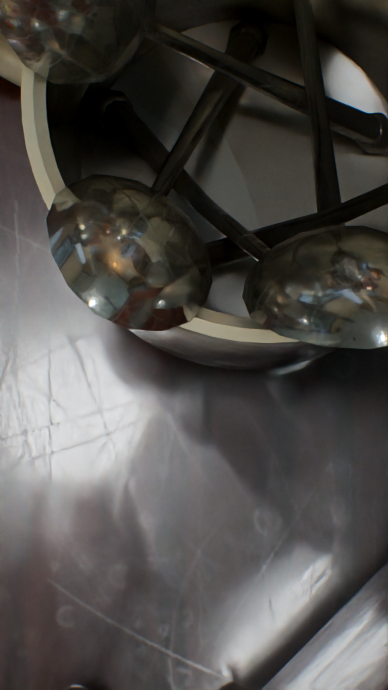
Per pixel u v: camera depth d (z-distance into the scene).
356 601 0.366
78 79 0.296
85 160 0.389
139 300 0.275
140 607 0.389
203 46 0.334
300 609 0.389
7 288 0.393
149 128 0.390
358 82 0.391
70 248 0.277
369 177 0.389
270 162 0.389
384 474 0.391
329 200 0.361
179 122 0.390
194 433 0.391
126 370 0.392
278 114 0.390
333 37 0.387
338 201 0.363
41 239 0.394
